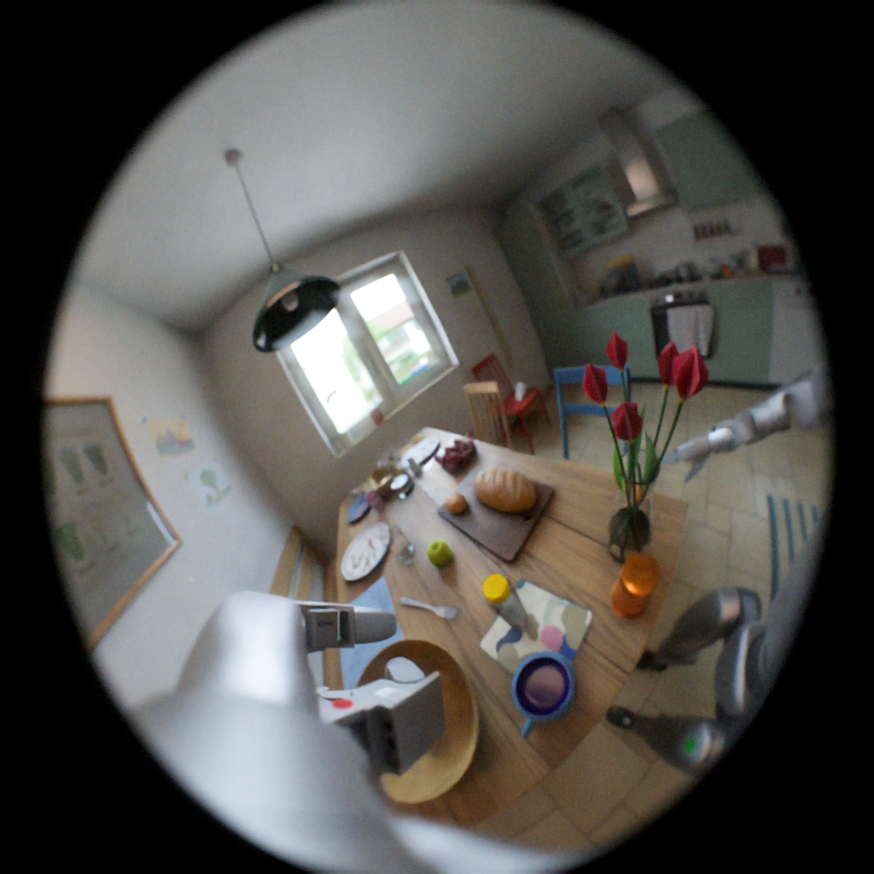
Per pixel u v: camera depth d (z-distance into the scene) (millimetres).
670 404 1055
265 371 1159
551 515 465
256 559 704
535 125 556
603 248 1329
